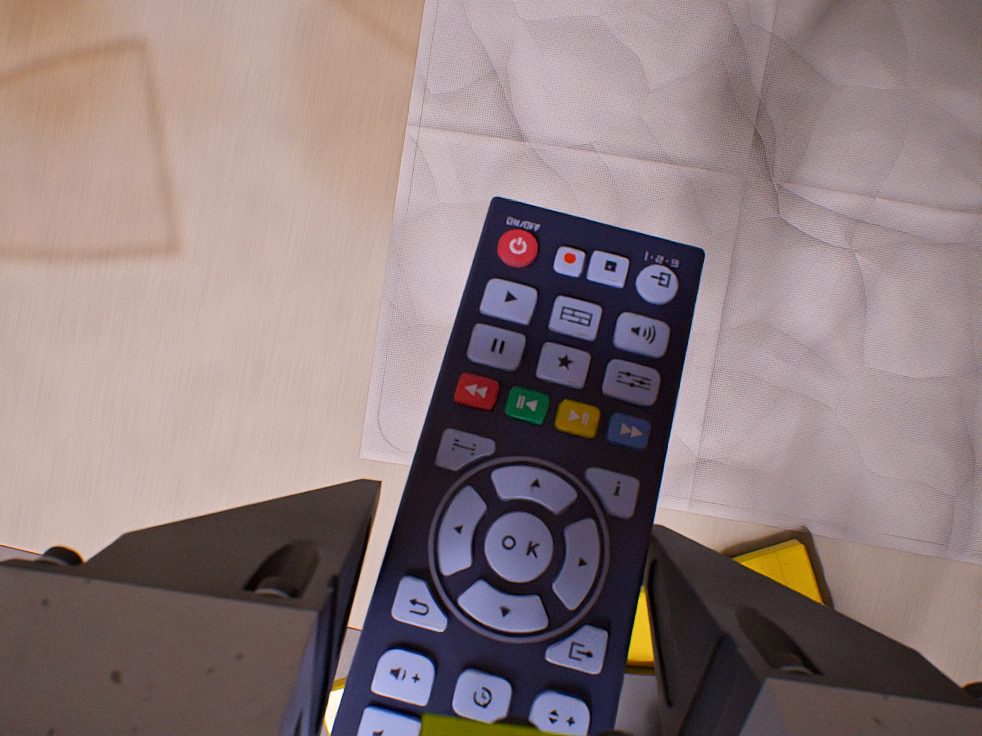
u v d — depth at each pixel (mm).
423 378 402
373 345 403
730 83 384
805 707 89
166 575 95
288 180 400
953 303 386
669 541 146
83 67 401
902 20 377
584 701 135
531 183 392
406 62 392
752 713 94
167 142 402
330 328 404
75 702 74
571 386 151
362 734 129
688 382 395
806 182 385
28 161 406
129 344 410
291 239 402
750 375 393
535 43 387
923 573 396
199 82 398
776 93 383
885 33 378
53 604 84
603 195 391
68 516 419
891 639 115
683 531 402
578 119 389
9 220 409
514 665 134
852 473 394
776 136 384
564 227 162
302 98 396
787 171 385
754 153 386
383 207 398
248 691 78
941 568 396
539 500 142
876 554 397
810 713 88
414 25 391
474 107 391
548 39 387
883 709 91
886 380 390
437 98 392
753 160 386
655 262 160
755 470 397
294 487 411
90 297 410
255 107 398
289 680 80
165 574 95
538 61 388
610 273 158
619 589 139
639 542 142
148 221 405
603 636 136
